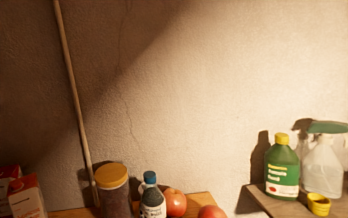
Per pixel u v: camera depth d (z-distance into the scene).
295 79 0.614
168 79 0.616
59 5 0.569
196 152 0.669
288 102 0.629
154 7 0.571
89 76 0.614
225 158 0.673
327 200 0.542
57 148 0.666
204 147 0.665
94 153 0.670
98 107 0.635
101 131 0.652
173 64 0.606
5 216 0.594
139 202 0.692
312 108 0.635
